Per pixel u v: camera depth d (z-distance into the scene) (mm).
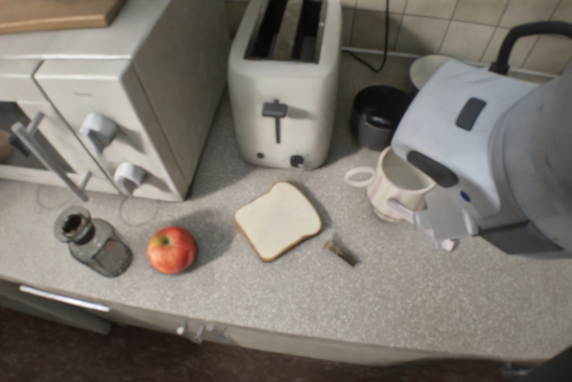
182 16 443
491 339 429
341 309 460
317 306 463
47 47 359
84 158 468
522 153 135
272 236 506
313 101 450
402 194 447
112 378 1203
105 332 1227
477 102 172
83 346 1265
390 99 595
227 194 563
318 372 1209
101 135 374
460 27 662
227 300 471
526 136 134
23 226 539
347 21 699
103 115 378
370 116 626
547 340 422
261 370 1218
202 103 566
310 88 436
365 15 680
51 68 340
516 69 715
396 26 689
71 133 419
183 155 513
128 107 360
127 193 466
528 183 133
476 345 426
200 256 506
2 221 545
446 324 443
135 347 1265
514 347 421
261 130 507
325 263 496
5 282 754
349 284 478
